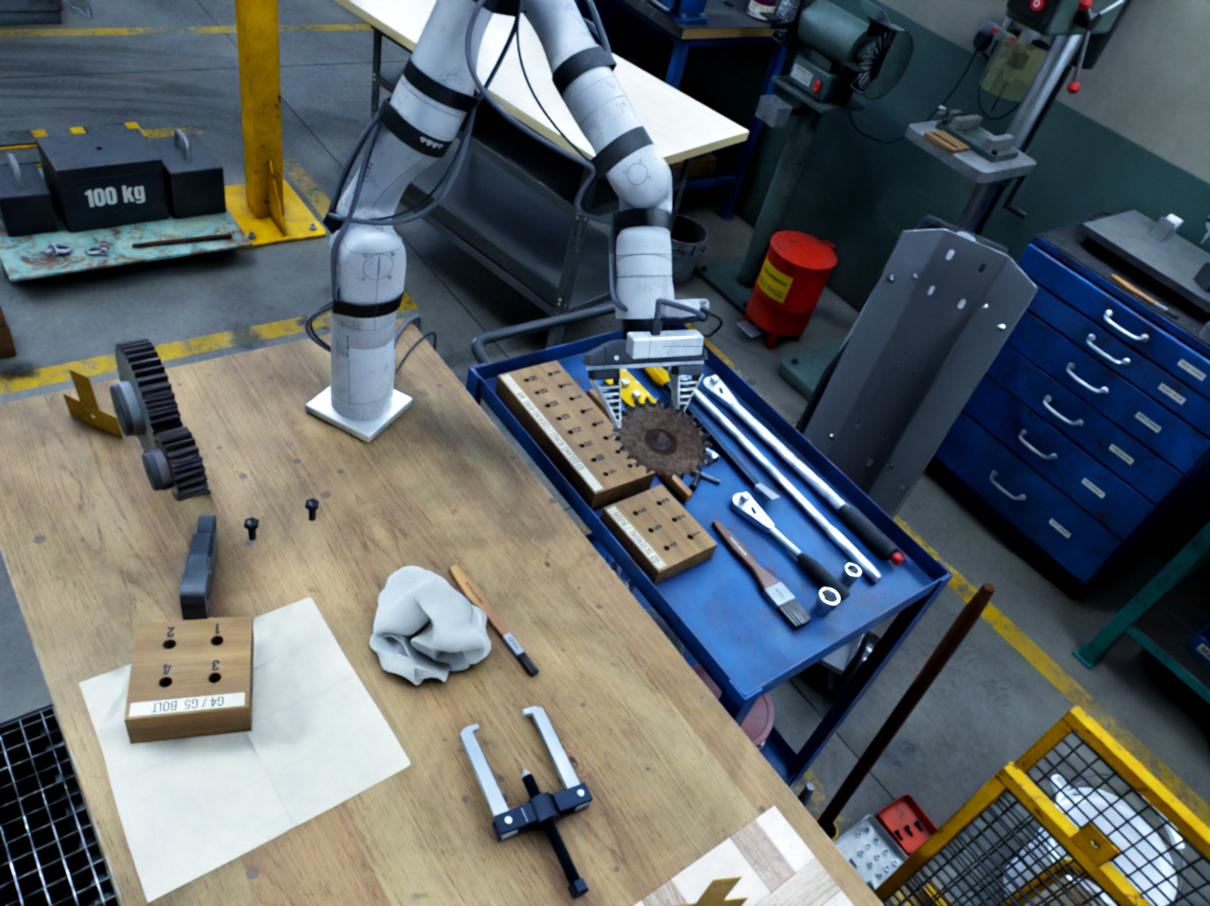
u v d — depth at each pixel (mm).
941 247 1789
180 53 4083
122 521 1207
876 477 2154
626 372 1750
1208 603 2597
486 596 1250
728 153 4081
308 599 1183
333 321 1314
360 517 1300
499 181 3271
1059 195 2977
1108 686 2559
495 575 1279
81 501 1215
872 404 2051
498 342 3076
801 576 1471
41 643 1061
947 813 2152
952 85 3162
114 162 2800
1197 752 2457
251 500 1279
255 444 1356
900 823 2102
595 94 1081
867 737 2257
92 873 1695
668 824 1071
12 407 1305
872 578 1487
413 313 3088
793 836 1093
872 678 1694
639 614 1286
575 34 1094
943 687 2425
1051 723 2418
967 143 2655
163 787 975
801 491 1621
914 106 3298
